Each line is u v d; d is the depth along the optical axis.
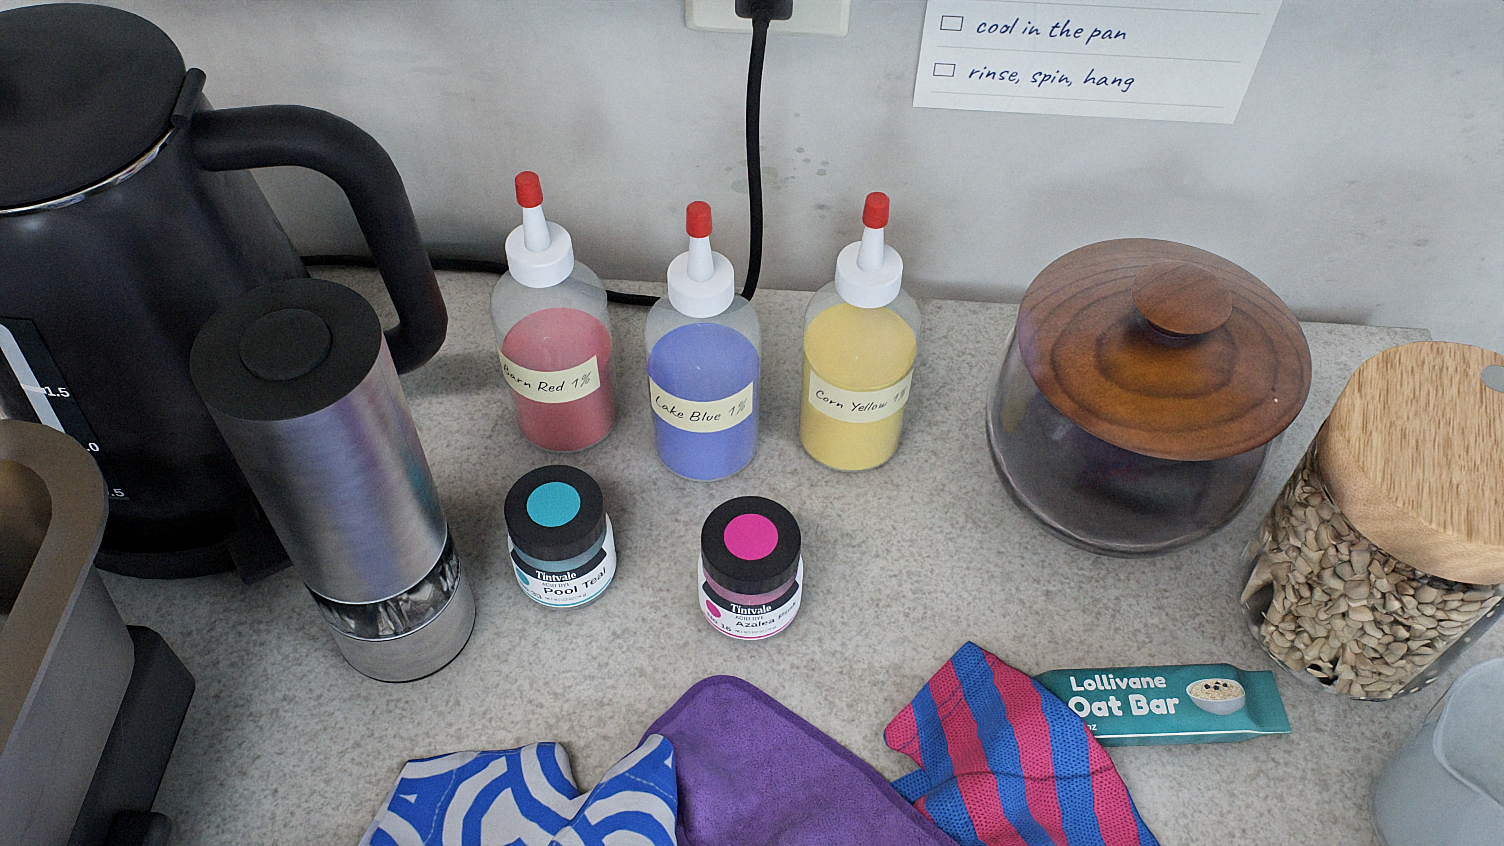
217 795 0.548
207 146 0.499
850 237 0.719
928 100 0.637
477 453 0.657
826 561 0.621
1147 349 0.558
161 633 0.594
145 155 0.477
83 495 0.424
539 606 0.604
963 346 0.704
